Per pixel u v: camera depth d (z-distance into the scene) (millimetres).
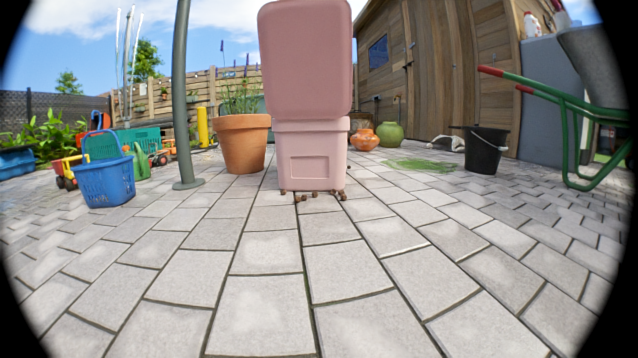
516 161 755
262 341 107
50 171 748
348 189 465
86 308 75
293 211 352
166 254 197
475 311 103
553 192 289
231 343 101
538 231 172
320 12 275
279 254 224
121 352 59
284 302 150
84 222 218
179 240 234
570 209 187
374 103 2959
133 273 147
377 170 650
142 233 234
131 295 117
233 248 233
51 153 1140
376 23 2426
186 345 89
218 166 777
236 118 539
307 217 326
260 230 285
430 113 1682
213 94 3153
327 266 201
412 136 2040
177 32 374
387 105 2557
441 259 186
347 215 337
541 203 252
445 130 1498
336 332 117
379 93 2745
